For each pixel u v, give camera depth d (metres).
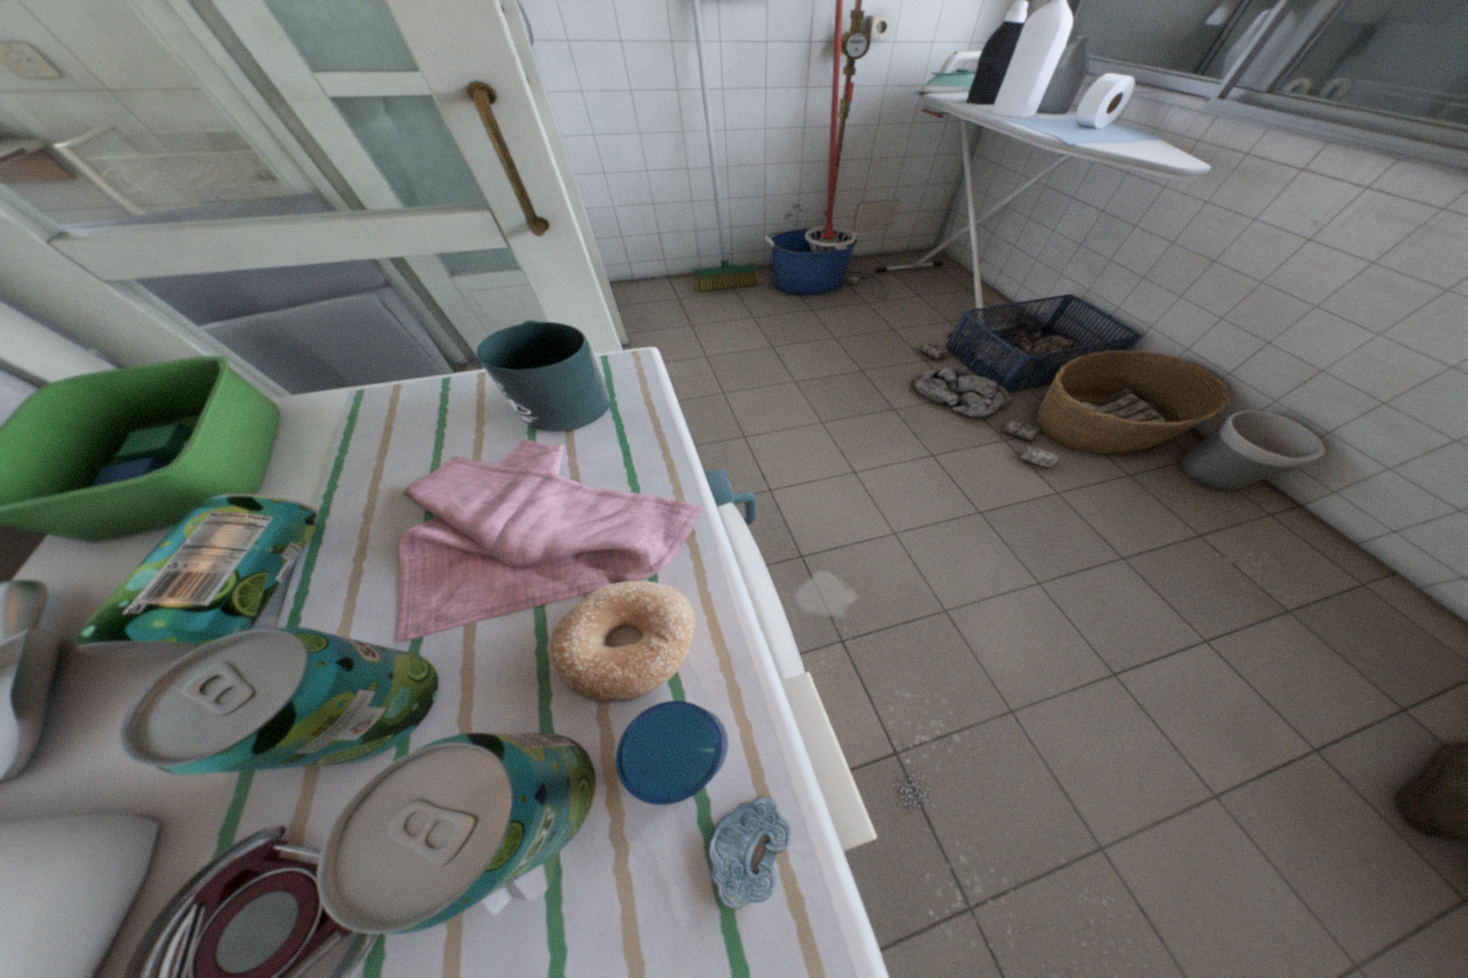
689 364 1.782
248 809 0.255
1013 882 0.799
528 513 0.373
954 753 0.928
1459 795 0.831
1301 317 1.275
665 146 1.792
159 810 0.254
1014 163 1.972
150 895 0.231
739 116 1.776
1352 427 1.245
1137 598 1.170
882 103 1.878
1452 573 1.154
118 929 0.223
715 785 0.268
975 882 0.798
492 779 0.188
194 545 0.300
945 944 0.746
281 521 0.333
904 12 1.645
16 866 0.196
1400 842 0.853
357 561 0.358
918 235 2.482
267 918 0.218
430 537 0.355
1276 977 0.732
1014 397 1.705
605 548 0.354
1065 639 1.093
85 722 0.281
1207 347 1.506
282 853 0.243
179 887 0.234
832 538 1.264
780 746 0.283
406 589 0.342
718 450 1.477
